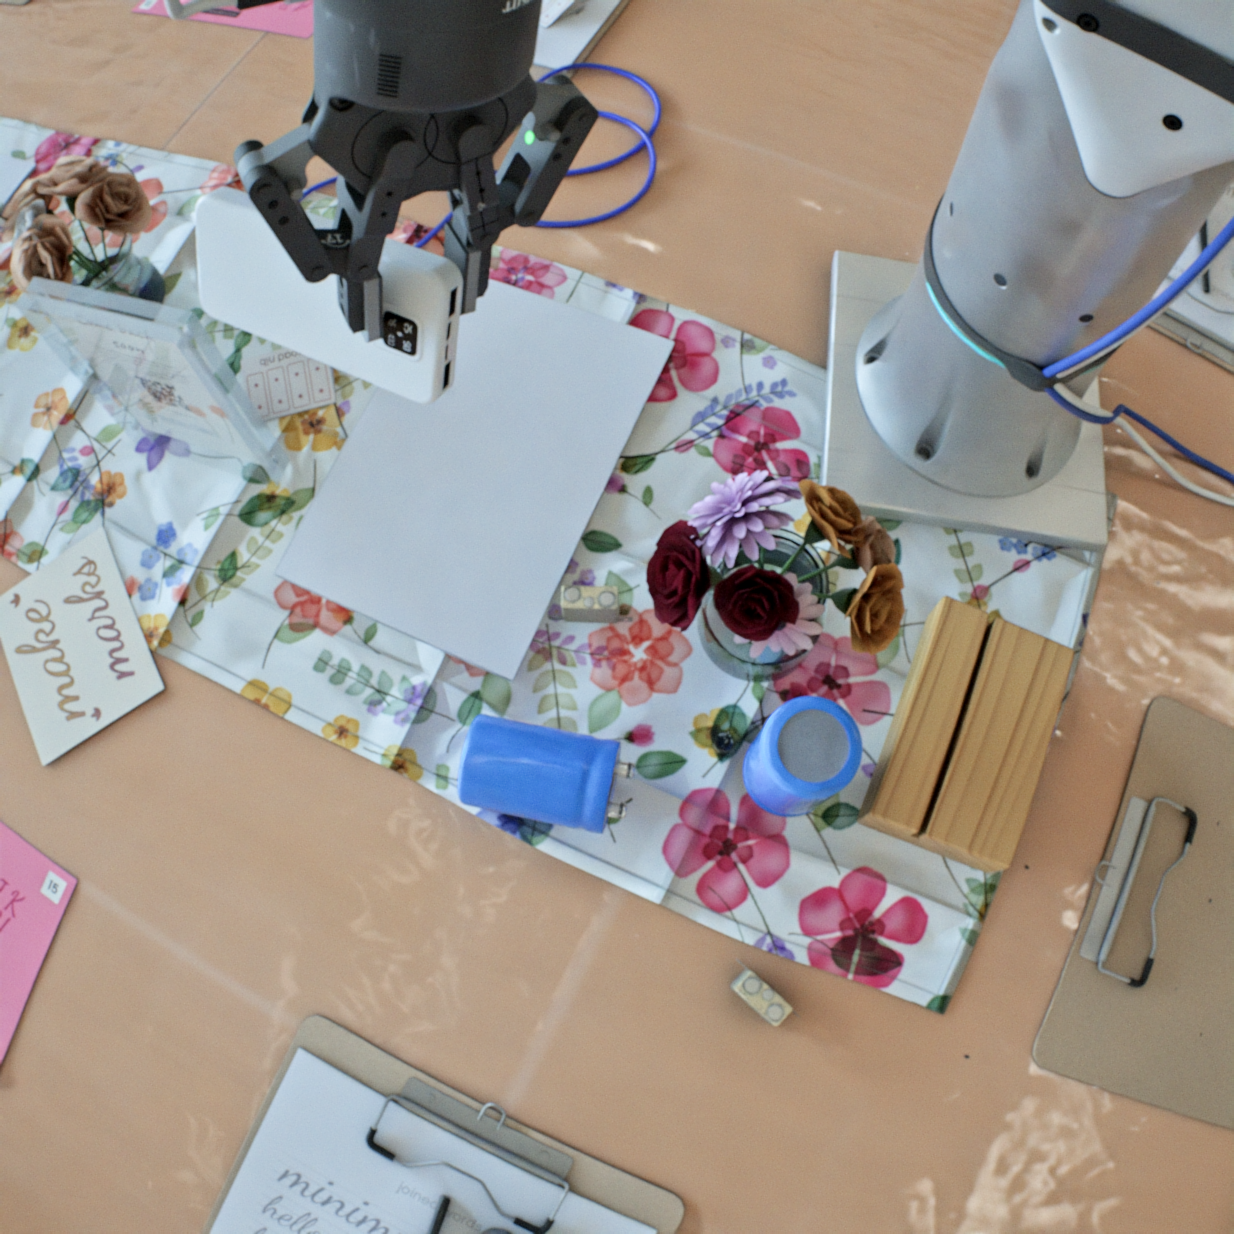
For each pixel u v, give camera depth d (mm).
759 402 655
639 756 588
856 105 743
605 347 663
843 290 662
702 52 762
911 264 669
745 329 674
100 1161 510
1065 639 605
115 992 544
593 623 612
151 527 635
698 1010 545
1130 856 561
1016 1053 531
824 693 598
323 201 714
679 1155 519
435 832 577
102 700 598
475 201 353
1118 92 307
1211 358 668
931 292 521
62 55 800
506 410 650
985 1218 500
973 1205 503
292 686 601
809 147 727
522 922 561
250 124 748
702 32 770
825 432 633
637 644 608
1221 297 683
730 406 655
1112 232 387
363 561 620
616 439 643
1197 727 585
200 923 559
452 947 556
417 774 585
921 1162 514
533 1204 505
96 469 649
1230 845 561
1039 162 379
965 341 513
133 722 596
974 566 621
